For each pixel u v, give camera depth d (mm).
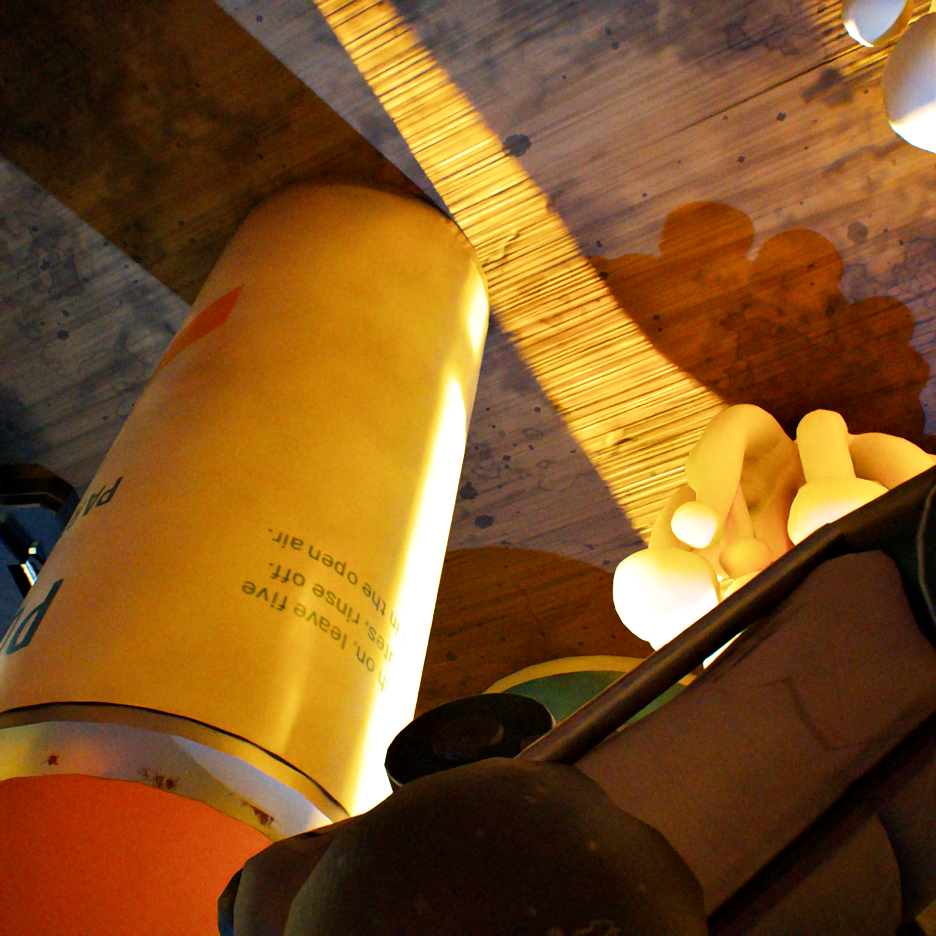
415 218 274
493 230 287
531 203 281
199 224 295
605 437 319
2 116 284
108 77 275
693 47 256
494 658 373
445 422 240
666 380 306
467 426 260
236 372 218
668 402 310
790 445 300
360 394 220
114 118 281
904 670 63
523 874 52
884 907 58
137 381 326
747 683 63
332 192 274
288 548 185
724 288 289
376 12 259
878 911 58
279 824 158
